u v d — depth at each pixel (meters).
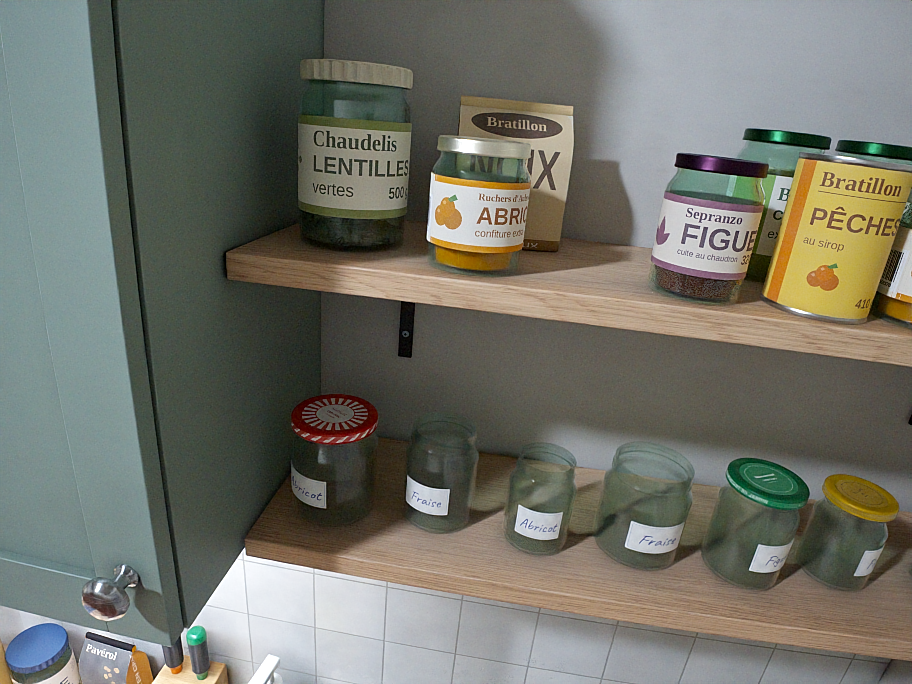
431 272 0.416
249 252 0.425
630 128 0.555
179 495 0.409
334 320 0.672
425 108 0.575
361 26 0.555
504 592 0.500
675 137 0.552
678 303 0.397
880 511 0.483
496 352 0.659
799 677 0.758
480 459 0.679
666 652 0.772
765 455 0.658
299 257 0.424
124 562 0.398
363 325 0.670
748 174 0.368
